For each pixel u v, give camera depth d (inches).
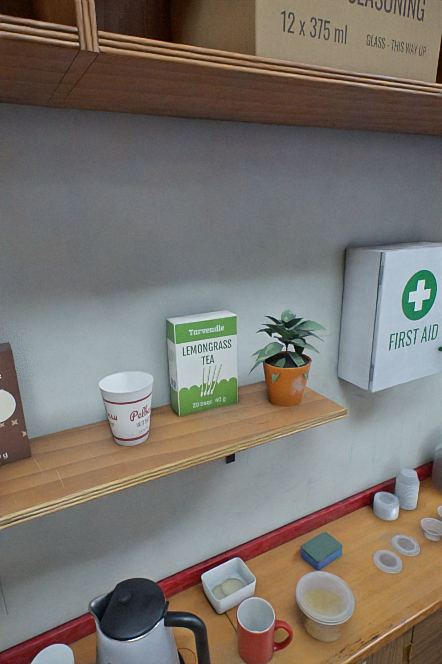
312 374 42.00
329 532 47.21
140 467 26.60
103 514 34.89
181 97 23.63
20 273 27.25
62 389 30.53
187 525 39.47
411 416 51.81
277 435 30.57
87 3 15.88
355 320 40.04
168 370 34.21
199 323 31.30
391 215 41.36
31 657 34.46
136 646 27.78
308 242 37.47
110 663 28.19
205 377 32.79
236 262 34.55
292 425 31.19
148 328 32.42
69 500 24.20
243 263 34.89
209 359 32.50
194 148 30.45
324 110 27.94
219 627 37.02
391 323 38.37
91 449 28.68
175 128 29.46
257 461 41.57
